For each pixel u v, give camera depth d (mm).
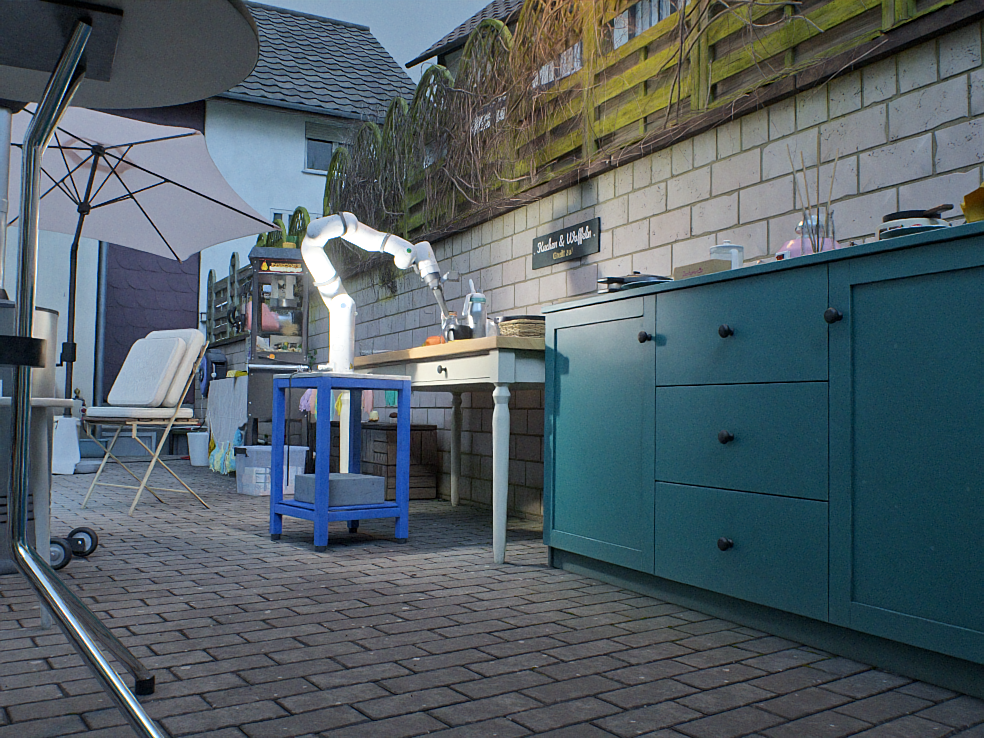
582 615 2195
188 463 7923
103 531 3520
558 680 1660
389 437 4934
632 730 1396
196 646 1846
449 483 5004
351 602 2302
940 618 1616
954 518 1599
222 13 1219
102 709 1452
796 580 1920
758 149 2902
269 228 7382
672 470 2314
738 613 2121
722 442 2103
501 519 2929
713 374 2185
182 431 12313
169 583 2504
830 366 1858
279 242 9413
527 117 4454
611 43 4027
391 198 6113
